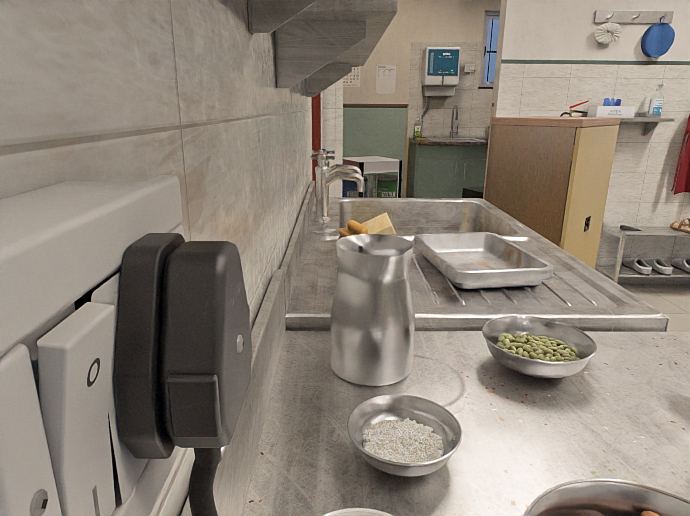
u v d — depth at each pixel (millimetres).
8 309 86
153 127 261
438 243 1139
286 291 782
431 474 472
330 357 663
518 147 2287
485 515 425
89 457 114
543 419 557
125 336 128
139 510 144
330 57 776
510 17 3069
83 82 189
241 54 497
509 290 912
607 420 556
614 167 3350
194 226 336
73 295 108
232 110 456
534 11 3061
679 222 3469
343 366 626
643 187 3393
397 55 5356
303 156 1408
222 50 415
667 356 701
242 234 507
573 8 3058
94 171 198
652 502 384
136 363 127
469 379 638
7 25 145
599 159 2392
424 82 5246
